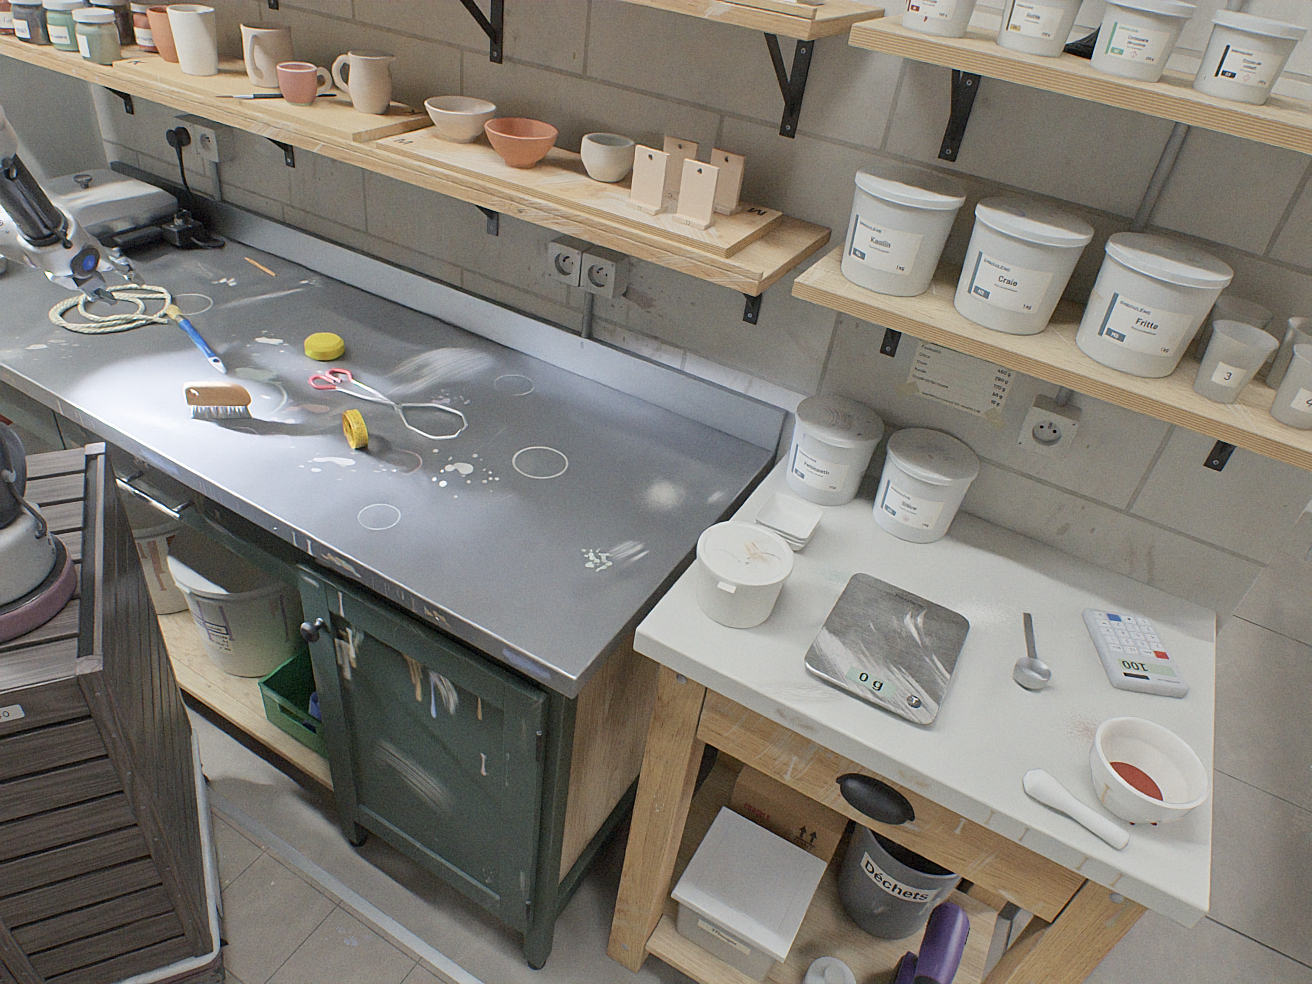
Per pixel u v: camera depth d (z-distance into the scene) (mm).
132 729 1124
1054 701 1092
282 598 1754
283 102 1438
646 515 1333
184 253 1888
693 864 1534
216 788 1827
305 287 1821
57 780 1068
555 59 1392
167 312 1635
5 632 1007
